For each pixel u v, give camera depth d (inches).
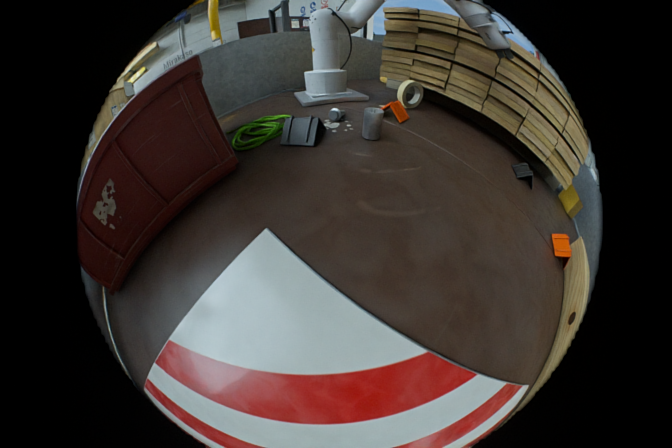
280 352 3.04
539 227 4.99
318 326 3.51
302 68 19.25
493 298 3.51
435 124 11.41
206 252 4.72
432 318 3.54
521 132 6.93
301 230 5.28
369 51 22.96
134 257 3.77
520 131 6.97
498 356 2.17
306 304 3.84
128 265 3.25
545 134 4.33
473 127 13.29
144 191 3.50
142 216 3.81
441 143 9.12
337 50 10.06
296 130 8.02
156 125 2.62
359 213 5.64
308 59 18.31
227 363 2.58
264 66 15.03
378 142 8.52
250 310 3.64
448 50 7.07
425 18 5.05
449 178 6.88
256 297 3.87
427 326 3.43
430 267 4.44
